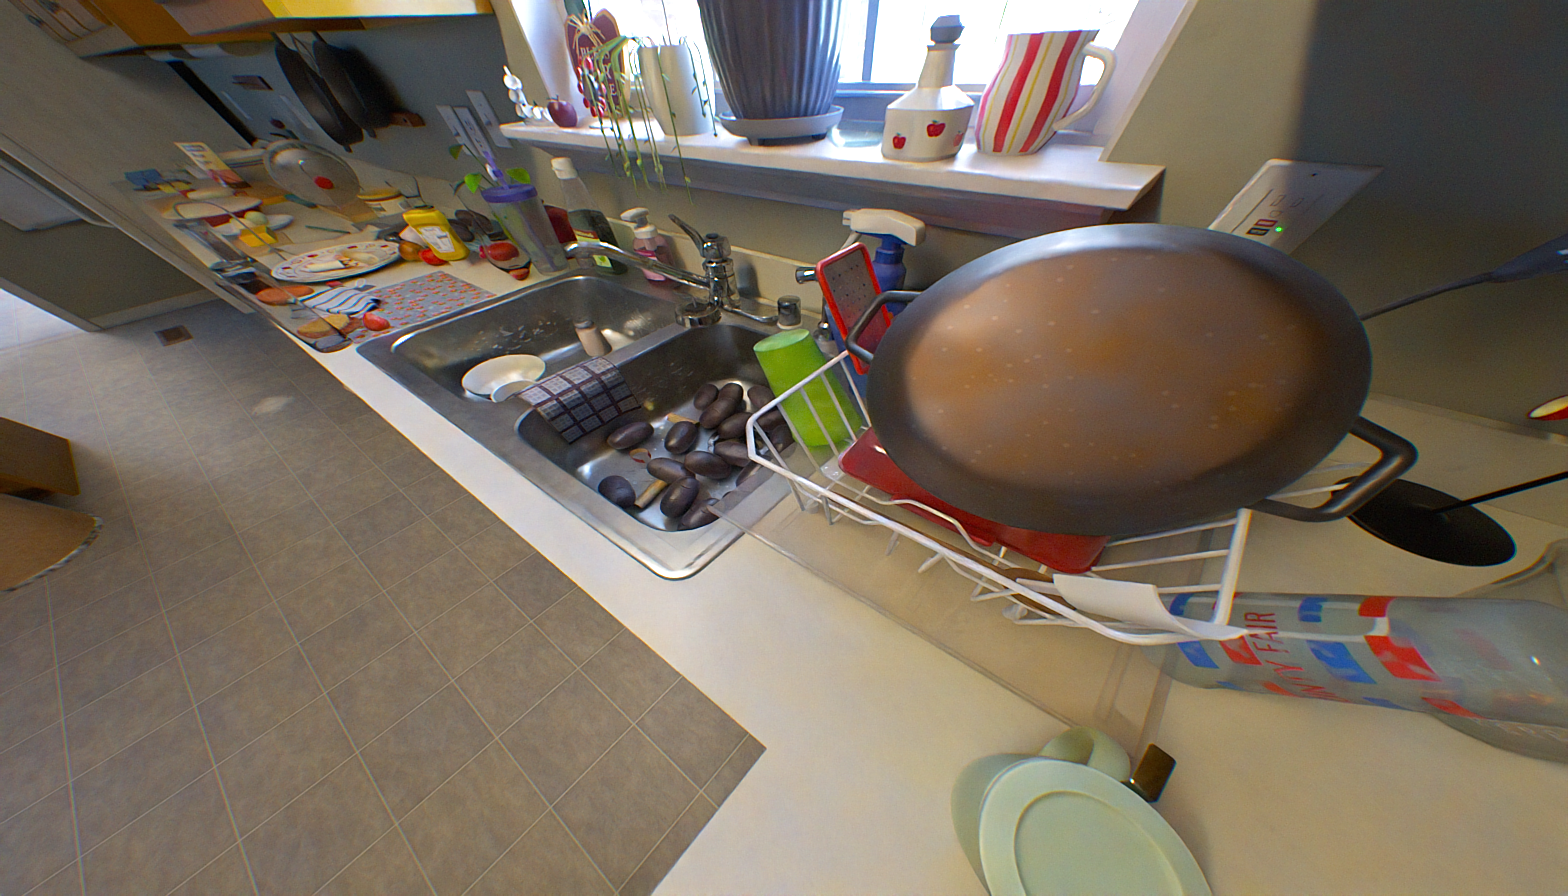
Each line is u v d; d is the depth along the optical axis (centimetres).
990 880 18.6
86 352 244.8
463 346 83.7
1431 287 34.8
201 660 115.8
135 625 123.8
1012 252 29.7
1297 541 40.1
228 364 228.5
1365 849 25.4
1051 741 27.7
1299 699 31.0
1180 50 33.0
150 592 131.4
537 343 94.4
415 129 113.3
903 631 35.6
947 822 27.0
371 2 59.1
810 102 48.0
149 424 193.1
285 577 133.2
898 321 34.7
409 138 119.3
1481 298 33.8
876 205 54.5
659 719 101.3
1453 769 27.9
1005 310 28.0
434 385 64.1
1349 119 31.0
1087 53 36.0
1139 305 24.8
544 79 73.3
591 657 112.1
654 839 86.2
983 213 46.7
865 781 28.6
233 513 153.0
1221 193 37.6
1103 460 25.6
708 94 54.0
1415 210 32.4
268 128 191.2
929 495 39.2
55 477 162.3
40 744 102.9
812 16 40.8
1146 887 18.2
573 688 106.9
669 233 83.8
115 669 115.0
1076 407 26.2
